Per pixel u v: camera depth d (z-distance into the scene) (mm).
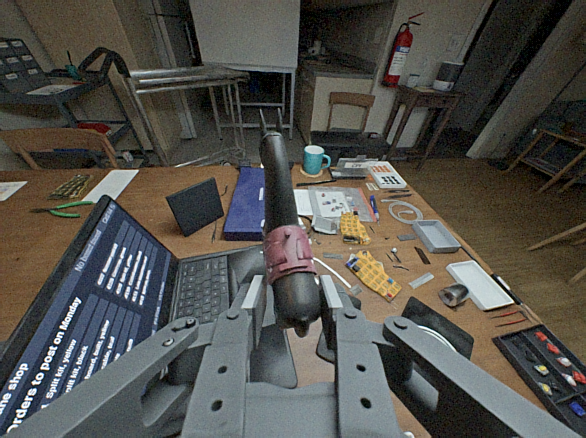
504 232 1784
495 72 3246
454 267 548
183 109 2416
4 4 1276
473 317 455
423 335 73
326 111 2157
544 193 2319
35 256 490
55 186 684
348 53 2498
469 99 3509
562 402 352
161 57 2062
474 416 51
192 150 2490
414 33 1771
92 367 238
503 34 2914
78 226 566
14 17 1325
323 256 547
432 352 65
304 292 103
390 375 76
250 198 642
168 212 631
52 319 215
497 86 3268
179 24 2292
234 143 2714
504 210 2024
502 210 2022
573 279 1406
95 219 304
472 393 52
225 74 1426
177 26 2226
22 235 532
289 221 119
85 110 1806
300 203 707
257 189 680
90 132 969
